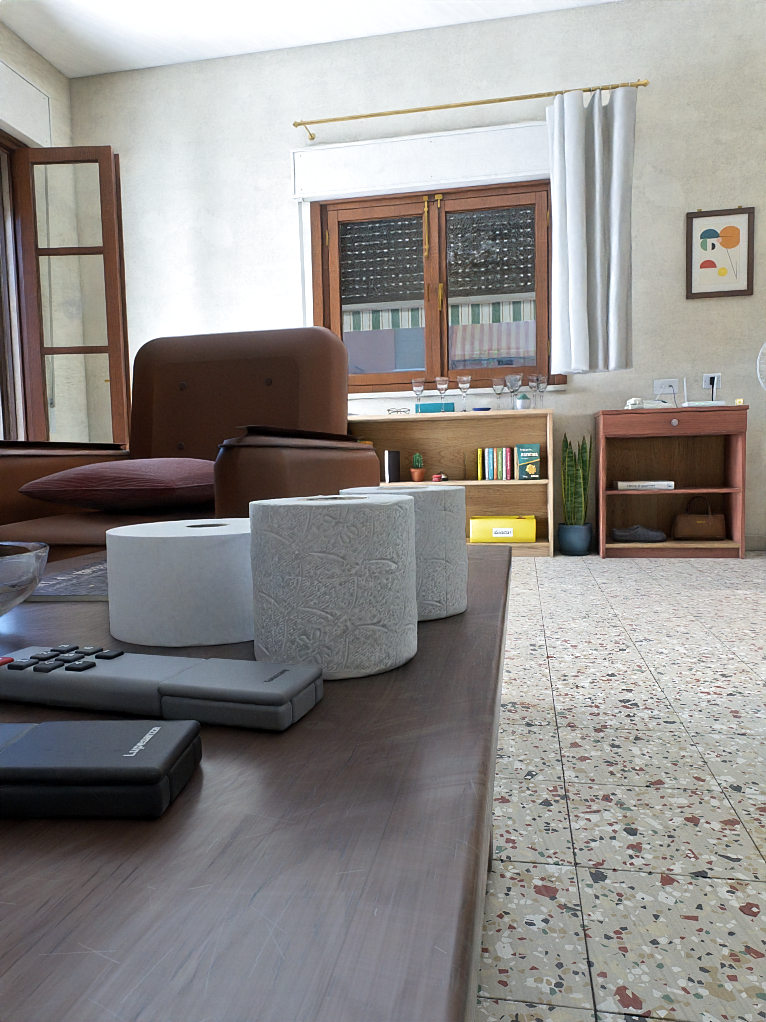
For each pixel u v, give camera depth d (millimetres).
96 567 800
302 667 349
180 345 1874
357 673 387
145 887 200
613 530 3906
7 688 356
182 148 4335
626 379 3953
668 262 3865
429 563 518
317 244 4209
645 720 1450
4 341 4143
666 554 3688
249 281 4320
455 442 4140
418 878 201
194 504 1410
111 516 1313
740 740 1337
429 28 4006
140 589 467
